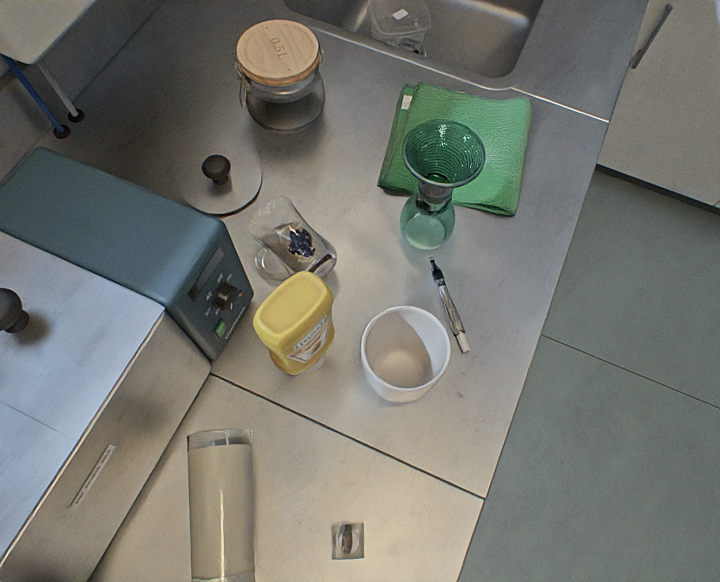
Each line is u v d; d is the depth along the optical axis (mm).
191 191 638
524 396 1472
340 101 712
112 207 441
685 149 1501
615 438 1433
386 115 704
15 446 359
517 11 1063
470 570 1290
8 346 387
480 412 547
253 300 590
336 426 536
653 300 1606
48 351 387
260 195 646
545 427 1439
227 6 780
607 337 1552
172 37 751
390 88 724
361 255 617
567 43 772
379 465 522
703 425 1454
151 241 429
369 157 675
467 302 597
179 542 488
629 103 1450
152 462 492
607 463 1405
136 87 711
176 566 480
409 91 710
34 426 365
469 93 725
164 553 484
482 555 1305
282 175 659
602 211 1733
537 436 1428
